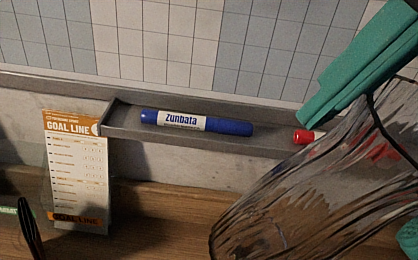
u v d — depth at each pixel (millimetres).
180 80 356
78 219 443
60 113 393
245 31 317
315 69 336
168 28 320
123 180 478
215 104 368
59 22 325
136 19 317
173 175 474
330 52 324
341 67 122
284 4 298
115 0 307
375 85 137
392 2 99
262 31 315
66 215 440
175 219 511
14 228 470
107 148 416
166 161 458
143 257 457
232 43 325
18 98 408
